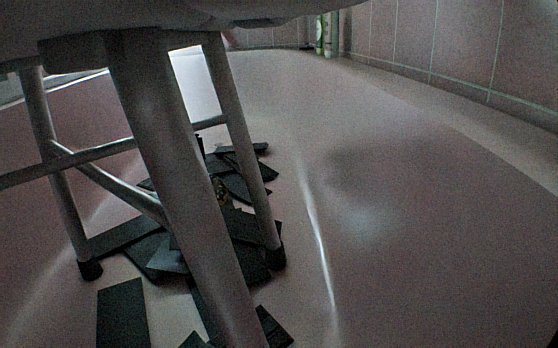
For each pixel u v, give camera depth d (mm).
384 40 465
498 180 160
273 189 703
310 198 626
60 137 598
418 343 229
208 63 304
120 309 398
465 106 243
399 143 294
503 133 180
